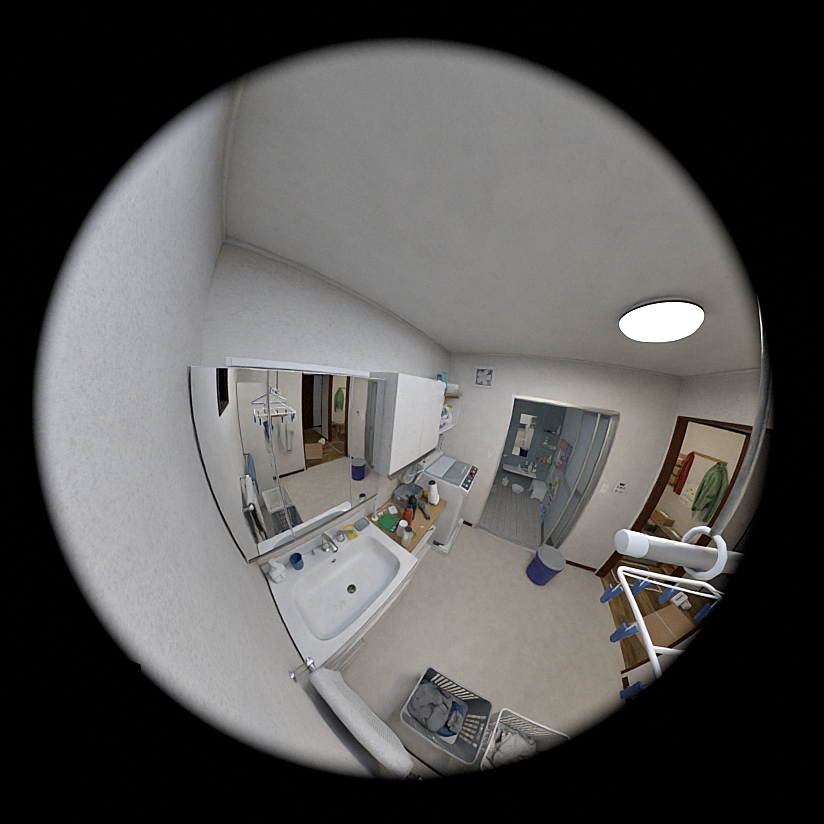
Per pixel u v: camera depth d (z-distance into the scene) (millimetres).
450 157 118
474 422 1760
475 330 1049
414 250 407
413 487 1486
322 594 533
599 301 346
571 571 875
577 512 1047
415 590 993
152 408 97
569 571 884
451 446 1963
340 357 732
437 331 1207
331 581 619
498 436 1590
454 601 878
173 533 84
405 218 284
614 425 845
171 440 140
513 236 269
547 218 180
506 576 1046
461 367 1811
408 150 113
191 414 233
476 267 439
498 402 1573
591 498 942
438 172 153
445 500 1373
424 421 1085
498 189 160
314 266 478
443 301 731
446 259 430
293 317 509
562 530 1145
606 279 245
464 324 982
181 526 107
